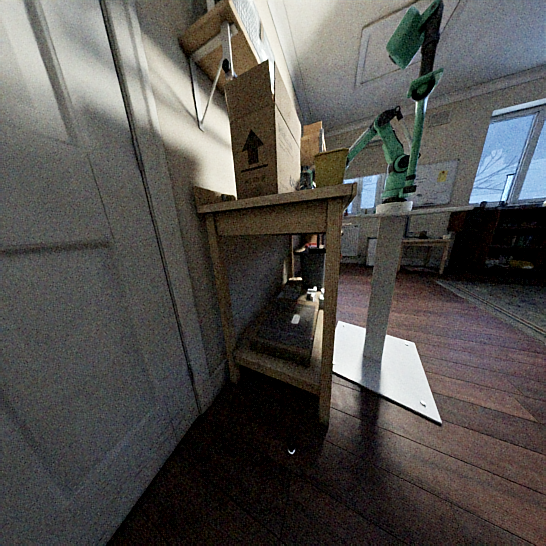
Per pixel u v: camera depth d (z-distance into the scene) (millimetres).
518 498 453
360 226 2947
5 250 269
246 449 585
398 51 400
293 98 1766
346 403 715
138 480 479
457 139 2190
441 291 1739
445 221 2452
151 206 472
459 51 1552
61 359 331
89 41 342
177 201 549
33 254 297
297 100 1926
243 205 513
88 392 371
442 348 984
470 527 415
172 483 515
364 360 916
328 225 439
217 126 707
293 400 740
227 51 489
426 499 460
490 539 398
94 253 371
